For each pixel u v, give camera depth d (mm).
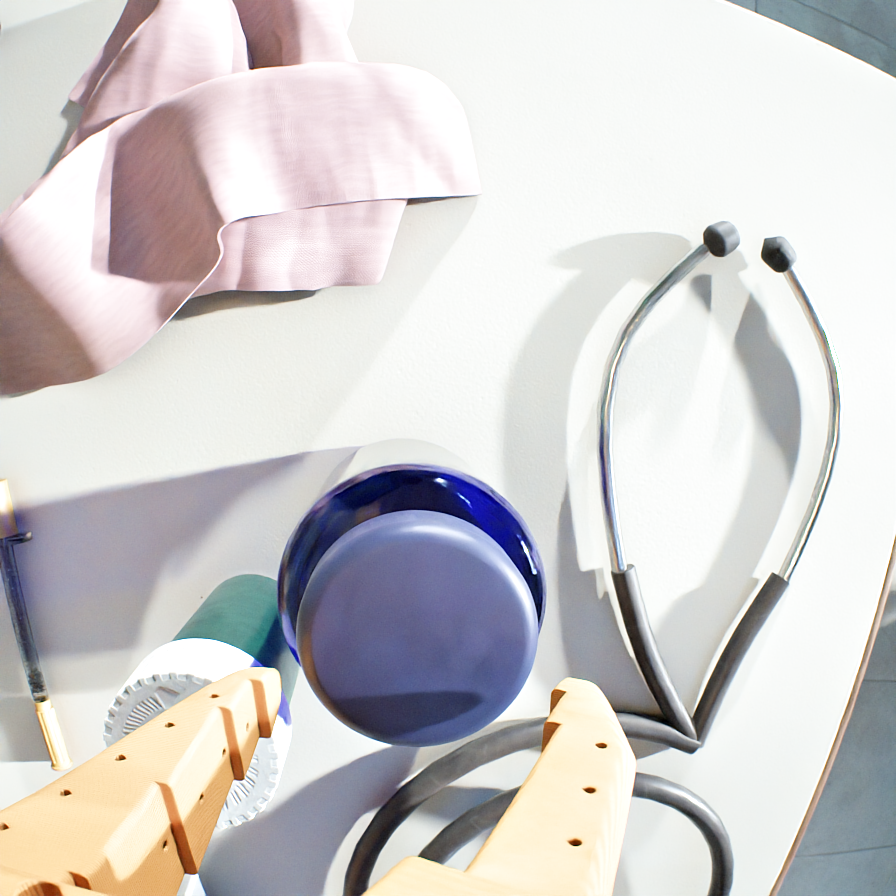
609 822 70
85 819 65
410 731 114
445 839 204
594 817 71
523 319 212
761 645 229
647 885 235
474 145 206
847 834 1168
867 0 1021
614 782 78
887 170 220
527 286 211
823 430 225
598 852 65
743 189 215
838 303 222
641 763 229
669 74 209
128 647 209
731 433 221
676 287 215
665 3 207
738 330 219
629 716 220
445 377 211
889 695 1142
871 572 232
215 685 100
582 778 79
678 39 208
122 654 209
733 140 213
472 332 211
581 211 211
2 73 187
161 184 180
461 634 113
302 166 184
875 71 216
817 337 215
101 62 190
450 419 212
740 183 215
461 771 211
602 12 205
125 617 208
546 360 214
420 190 194
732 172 214
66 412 201
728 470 222
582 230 211
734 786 234
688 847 235
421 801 212
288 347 206
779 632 230
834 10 1017
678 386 218
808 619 231
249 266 187
